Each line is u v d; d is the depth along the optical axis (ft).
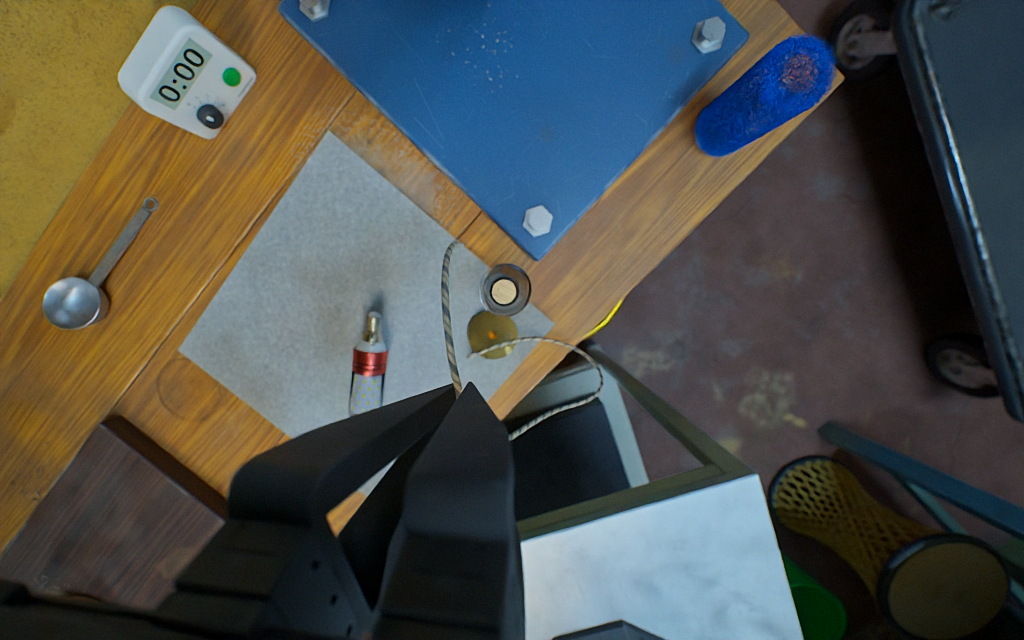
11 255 1.113
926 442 3.905
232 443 1.215
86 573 1.241
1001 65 2.496
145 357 1.180
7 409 1.235
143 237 1.116
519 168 0.990
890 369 3.798
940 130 2.613
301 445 0.269
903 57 2.596
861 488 3.688
